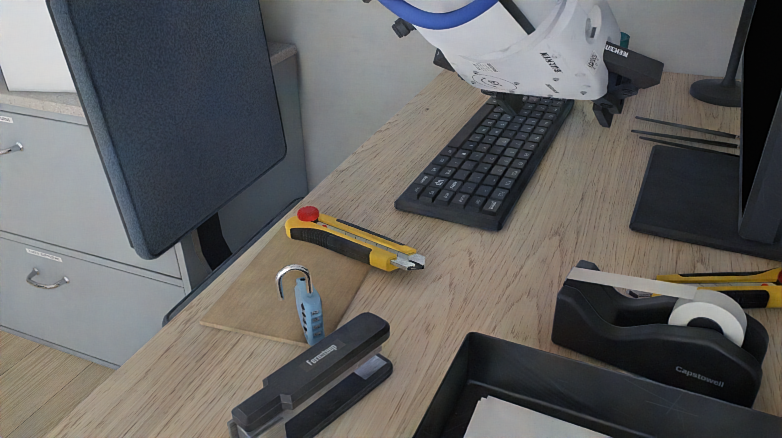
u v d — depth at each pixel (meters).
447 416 0.485
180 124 1.003
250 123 1.175
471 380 0.522
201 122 1.053
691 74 1.190
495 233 0.723
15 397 1.511
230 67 1.107
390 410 0.501
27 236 1.450
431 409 0.435
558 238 0.712
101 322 1.504
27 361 1.617
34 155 1.296
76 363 1.607
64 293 1.506
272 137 1.245
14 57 1.207
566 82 0.386
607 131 0.967
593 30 0.365
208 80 1.067
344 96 1.534
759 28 0.743
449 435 0.477
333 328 0.581
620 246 0.695
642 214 0.730
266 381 0.461
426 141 0.948
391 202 0.790
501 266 0.667
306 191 1.693
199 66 1.043
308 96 1.575
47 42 1.181
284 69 1.481
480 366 0.511
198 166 1.056
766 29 0.661
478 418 0.486
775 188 0.487
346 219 0.756
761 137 0.507
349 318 0.599
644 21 1.195
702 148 0.891
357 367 0.510
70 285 1.479
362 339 0.497
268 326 0.585
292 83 1.525
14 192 1.387
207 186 1.086
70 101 1.186
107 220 1.305
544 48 0.346
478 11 0.267
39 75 1.219
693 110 1.034
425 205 0.753
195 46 1.025
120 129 0.898
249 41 1.139
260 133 1.205
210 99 1.073
